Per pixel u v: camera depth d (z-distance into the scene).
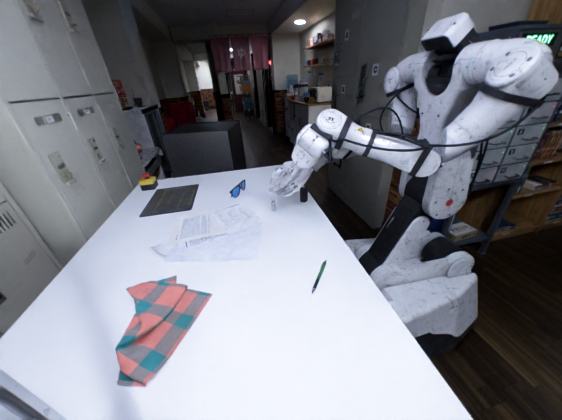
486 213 1.718
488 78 0.549
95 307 0.585
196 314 0.547
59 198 0.851
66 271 0.711
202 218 0.934
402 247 0.991
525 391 0.982
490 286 1.456
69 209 0.885
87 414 0.392
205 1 3.318
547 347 1.126
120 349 0.468
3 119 0.708
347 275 0.626
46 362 0.472
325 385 0.407
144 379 0.421
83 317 0.561
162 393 0.412
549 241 1.782
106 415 0.389
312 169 0.906
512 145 1.265
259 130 6.464
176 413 0.385
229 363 0.448
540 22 1.021
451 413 0.363
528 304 1.332
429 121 0.799
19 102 0.771
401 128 0.919
